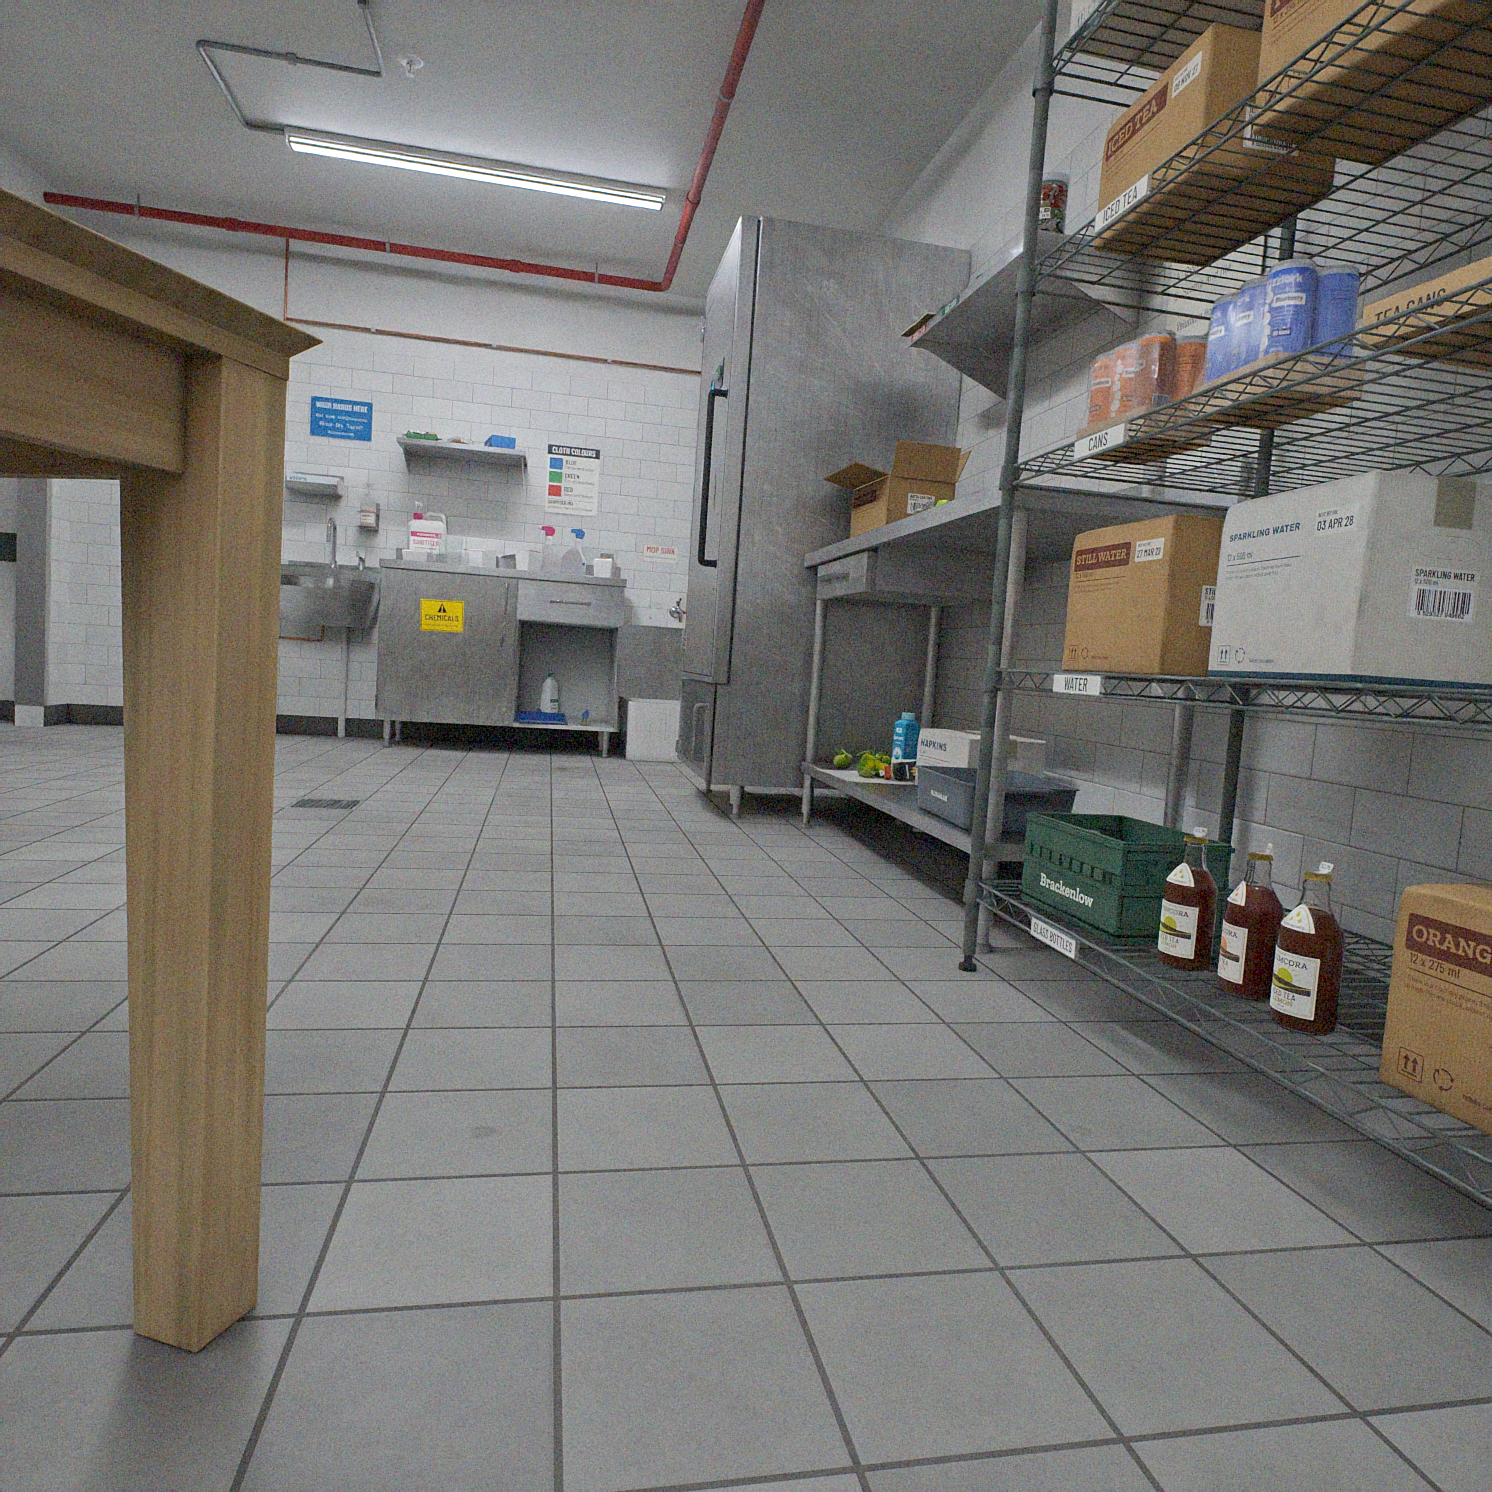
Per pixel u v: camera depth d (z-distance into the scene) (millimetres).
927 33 3012
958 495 3337
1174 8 1529
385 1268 842
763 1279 862
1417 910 932
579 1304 813
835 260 3230
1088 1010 1634
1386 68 1112
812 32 3045
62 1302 773
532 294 5181
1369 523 1068
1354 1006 1621
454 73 3396
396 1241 881
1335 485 1122
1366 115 1204
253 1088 759
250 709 724
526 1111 1144
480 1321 784
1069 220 2689
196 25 3224
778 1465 663
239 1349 736
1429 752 1511
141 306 611
